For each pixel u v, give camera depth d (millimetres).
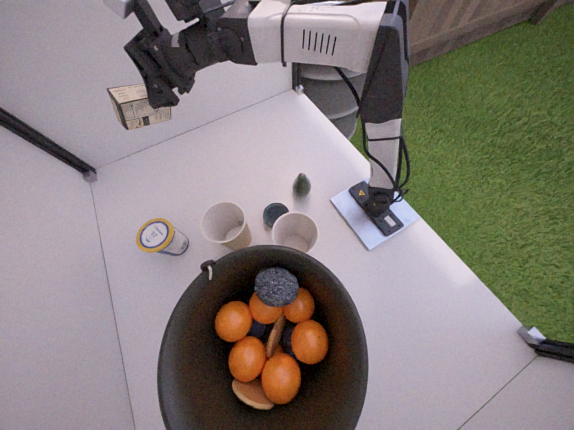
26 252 412
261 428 304
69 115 573
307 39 264
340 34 247
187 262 579
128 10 282
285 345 457
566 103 1907
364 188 635
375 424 424
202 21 283
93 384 403
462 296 520
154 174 713
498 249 1388
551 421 342
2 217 404
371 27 227
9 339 325
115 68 544
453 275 542
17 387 307
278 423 312
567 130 1805
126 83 581
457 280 536
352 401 263
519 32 2466
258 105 844
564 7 2637
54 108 546
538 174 1626
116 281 563
